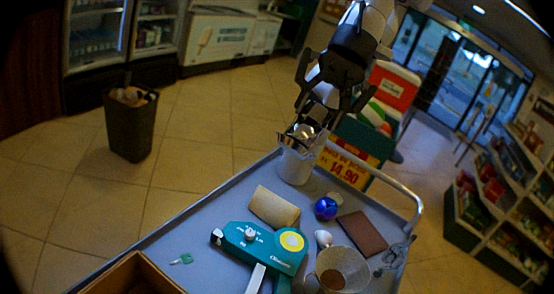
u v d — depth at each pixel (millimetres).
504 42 3888
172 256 459
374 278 554
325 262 483
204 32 2834
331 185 801
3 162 1151
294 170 721
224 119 2597
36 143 1457
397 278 556
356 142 1693
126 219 1363
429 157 3537
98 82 1940
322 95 597
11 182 1093
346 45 373
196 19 2599
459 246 2024
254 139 2472
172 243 483
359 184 1800
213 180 1883
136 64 2296
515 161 1599
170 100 2586
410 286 1561
